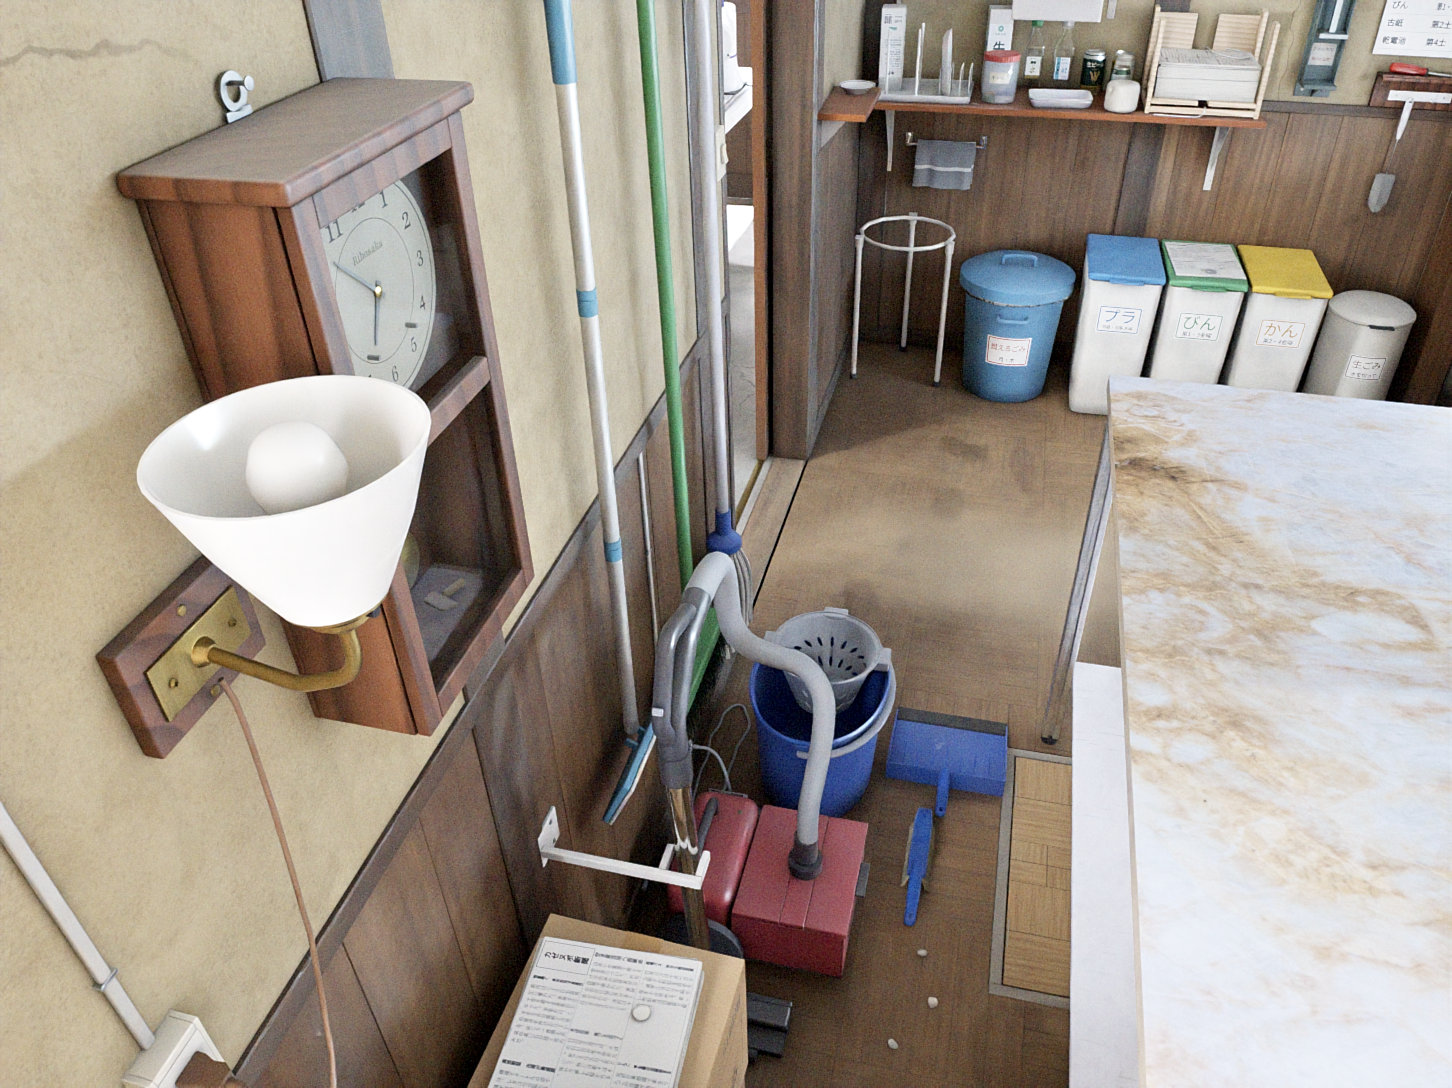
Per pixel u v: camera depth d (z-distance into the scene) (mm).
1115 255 3490
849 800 2269
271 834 894
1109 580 2921
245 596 798
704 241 1820
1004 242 3812
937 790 2268
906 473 3385
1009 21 3310
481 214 1117
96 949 706
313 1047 998
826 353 3601
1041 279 3503
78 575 662
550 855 1514
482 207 1117
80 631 669
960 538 3096
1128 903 1828
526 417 1295
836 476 3381
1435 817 1113
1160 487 1636
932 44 3491
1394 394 3642
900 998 1943
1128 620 1385
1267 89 3322
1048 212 3713
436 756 1162
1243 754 1193
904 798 2323
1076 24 3352
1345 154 3372
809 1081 1822
